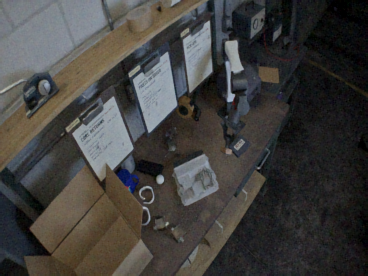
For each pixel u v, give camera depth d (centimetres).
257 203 197.4
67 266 90.9
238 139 125.3
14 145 60.5
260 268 164.7
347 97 252.0
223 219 162.4
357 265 145.1
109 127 85.3
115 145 91.4
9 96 72.6
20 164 86.2
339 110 241.9
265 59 174.6
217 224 161.0
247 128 131.1
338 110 242.2
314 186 194.9
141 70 86.3
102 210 98.9
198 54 108.8
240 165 117.6
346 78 272.9
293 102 219.7
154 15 94.2
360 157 200.1
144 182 120.9
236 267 169.0
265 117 133.8
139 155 132.2
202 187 111.3
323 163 206.5
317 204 184.2
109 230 106.9
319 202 184.8
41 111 67.8
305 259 160.0
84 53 85.4
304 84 277.0
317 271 151.8
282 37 191.2
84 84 71.7
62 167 106.1
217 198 109.1
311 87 271.9
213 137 131.3
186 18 131.4
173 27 126.8
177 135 136.5
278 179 207.0
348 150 208.3
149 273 92.9
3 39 63.7
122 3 96.1
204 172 116.6
